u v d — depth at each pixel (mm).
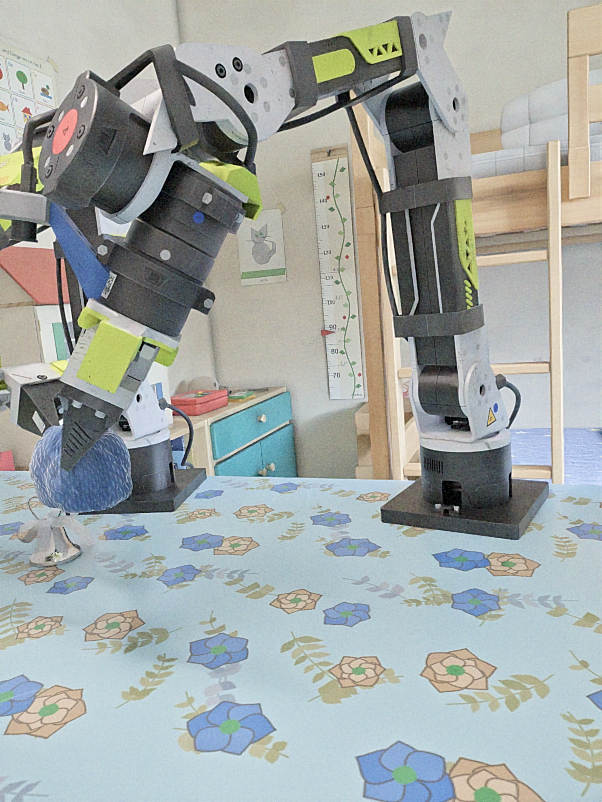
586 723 334
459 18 2187
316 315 2585
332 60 434
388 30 475
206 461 2059
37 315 1436
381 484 784
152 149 338
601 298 2193
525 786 296
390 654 414
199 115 359
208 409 2173
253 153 394
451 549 571
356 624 455
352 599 493
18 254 1507
